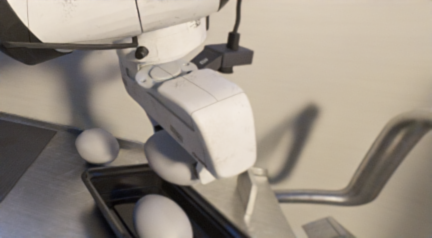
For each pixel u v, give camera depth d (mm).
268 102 630
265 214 468
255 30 614
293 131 623
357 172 484
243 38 624
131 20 196
